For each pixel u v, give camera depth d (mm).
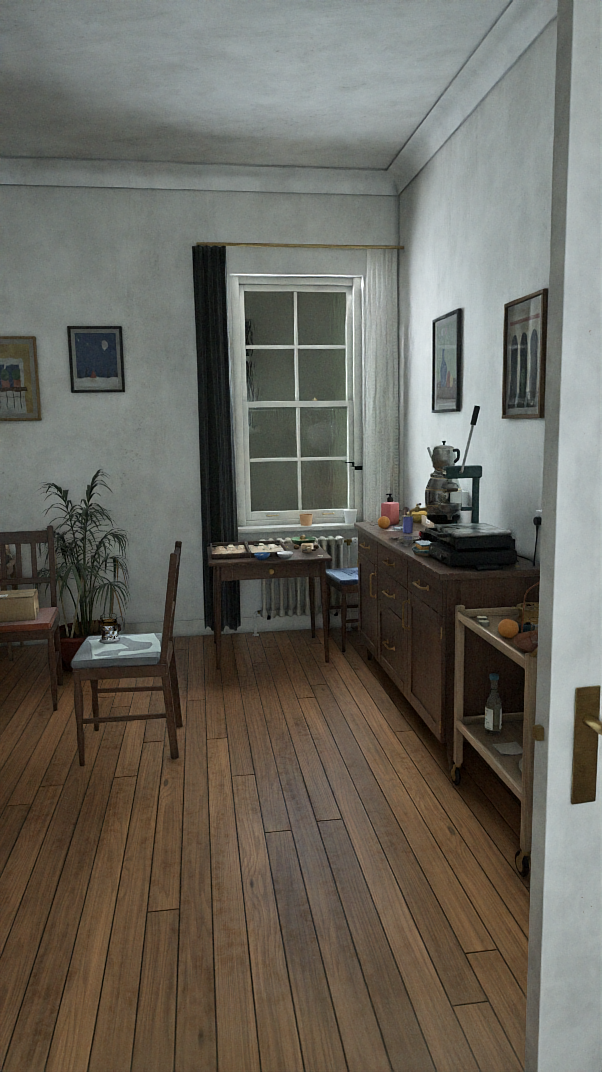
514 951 2062
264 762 3247
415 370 4797
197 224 4853
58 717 3794
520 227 3199
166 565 5150
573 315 990
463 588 2992
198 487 5104
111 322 4864
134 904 2293
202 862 2509
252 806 2873
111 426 4960
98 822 2775
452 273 4051
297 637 5156
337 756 3294
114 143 4354
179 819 2787
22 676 4436
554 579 1041
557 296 997
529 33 3002
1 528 4952
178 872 2455
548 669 1067
